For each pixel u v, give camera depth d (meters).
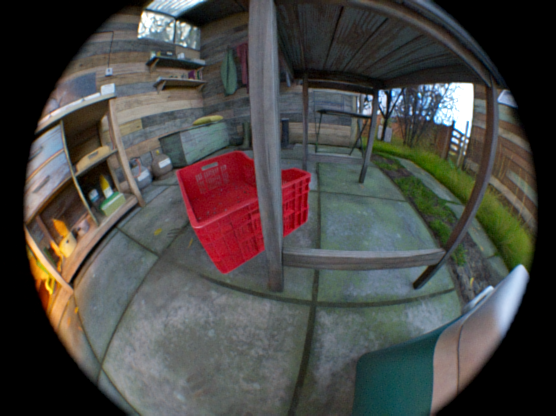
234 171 0.894
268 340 0.252
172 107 1.214
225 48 1.126
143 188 0.929
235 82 1.380
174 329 0.237
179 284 0.358
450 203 0.646
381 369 0.095
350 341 0.227
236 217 0.348
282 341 0.250
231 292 0.360
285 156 1.395
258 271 0.420
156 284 0.342
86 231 0.341
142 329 0.197
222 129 1.804
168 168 1.166
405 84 0.309
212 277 0.396
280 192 0.213
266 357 0.215
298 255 0.266
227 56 1.146
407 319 0.224
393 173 1.066
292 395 0.129
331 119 1.597
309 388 0.142
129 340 0.142
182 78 1.073
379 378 0.083
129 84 0.517
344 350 0.211
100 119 0.373
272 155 0.171
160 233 0.552
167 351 0.175
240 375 0.170
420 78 0.210
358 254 0.249
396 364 0.076
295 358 0.212
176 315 0.274
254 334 0.264
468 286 0.181
